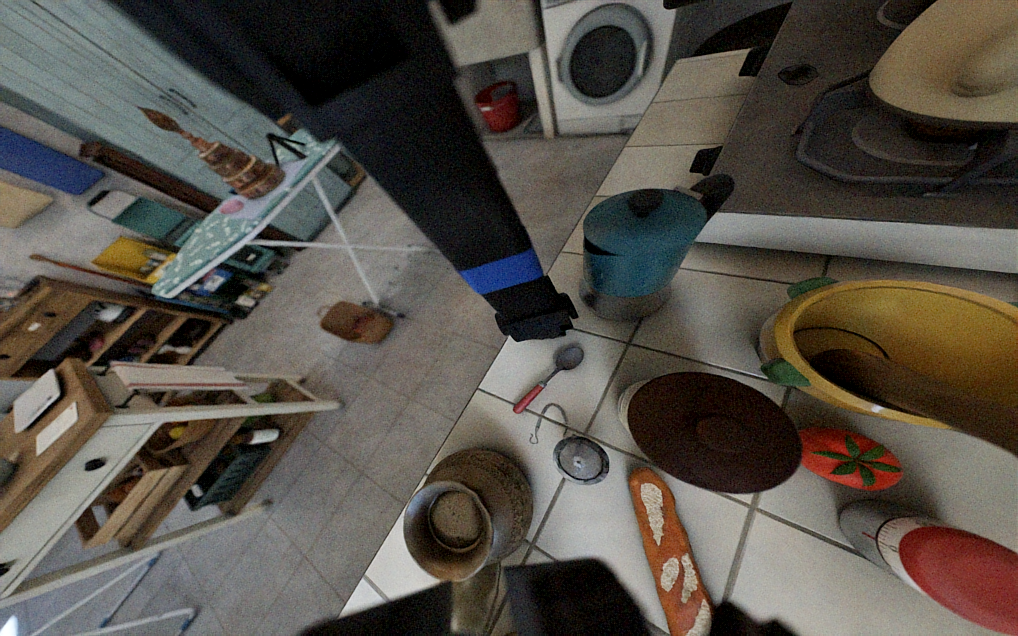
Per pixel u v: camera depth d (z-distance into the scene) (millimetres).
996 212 209
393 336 1612
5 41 1095
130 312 1774
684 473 176
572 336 362
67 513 784
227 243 877
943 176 217
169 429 1131
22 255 1556
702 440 161
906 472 223
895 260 271
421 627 92
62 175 1511
